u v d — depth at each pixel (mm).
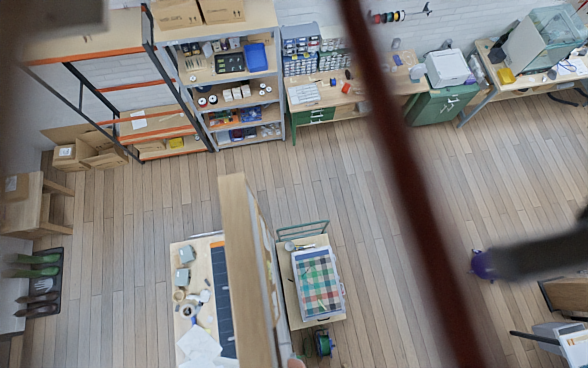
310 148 3821
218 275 2432
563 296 3059
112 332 3072
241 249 1323
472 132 3951
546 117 4054
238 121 3310
